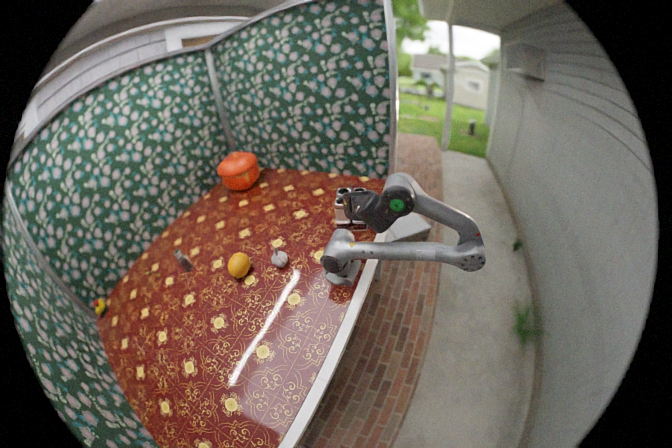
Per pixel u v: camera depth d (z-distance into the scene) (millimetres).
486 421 590
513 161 1881
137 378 329
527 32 624
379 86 707
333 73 734
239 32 662
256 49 730
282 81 837
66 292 303
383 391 951
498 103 2206
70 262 358
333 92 802
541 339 777
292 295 583
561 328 600
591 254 475
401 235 1766
